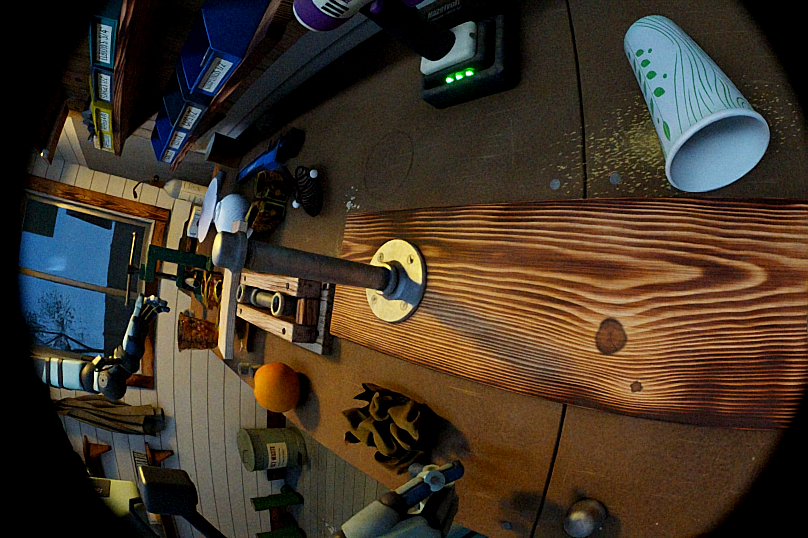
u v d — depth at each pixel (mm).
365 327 366
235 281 559
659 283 190
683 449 164
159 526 1259
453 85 325
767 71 146
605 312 211
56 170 1126
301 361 478
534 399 251
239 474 1886
